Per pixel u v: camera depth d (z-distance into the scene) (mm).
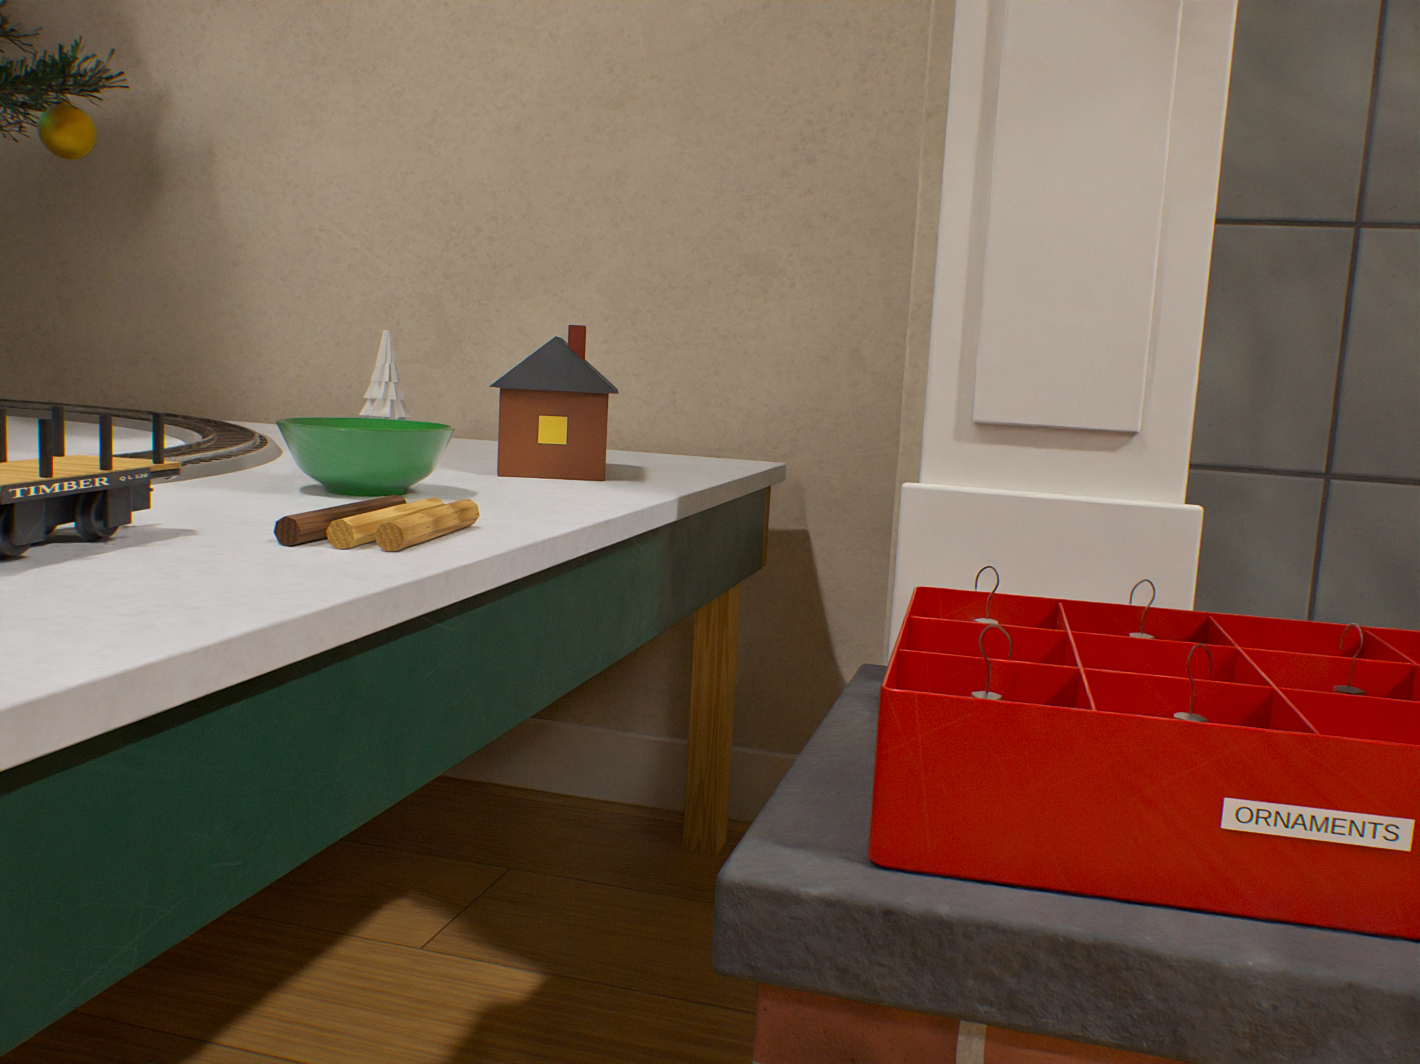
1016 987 466
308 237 1436
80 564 526
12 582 482
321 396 1456
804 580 1328
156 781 405
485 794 1409
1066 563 763
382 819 1318
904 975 477
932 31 801
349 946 1038
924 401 829
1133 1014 455
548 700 731
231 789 444
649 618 909
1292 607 772
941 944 471
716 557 1082
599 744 1400
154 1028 899
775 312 1303
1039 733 482
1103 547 757
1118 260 740
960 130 760
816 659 1334
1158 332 743
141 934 404
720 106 1293
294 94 1420
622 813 1374
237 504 738
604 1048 906
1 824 344
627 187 1329
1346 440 753
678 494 925
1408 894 460
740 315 1313
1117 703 555
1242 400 766
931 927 472
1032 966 463
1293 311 753
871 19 1243
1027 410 764
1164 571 749
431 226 1394
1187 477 780
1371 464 751
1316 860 466
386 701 546
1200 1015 449
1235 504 774
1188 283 736
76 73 1206
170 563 539
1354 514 757
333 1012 934
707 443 1339
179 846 419
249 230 1456
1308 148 740
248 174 1447
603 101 1325
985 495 772
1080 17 730
